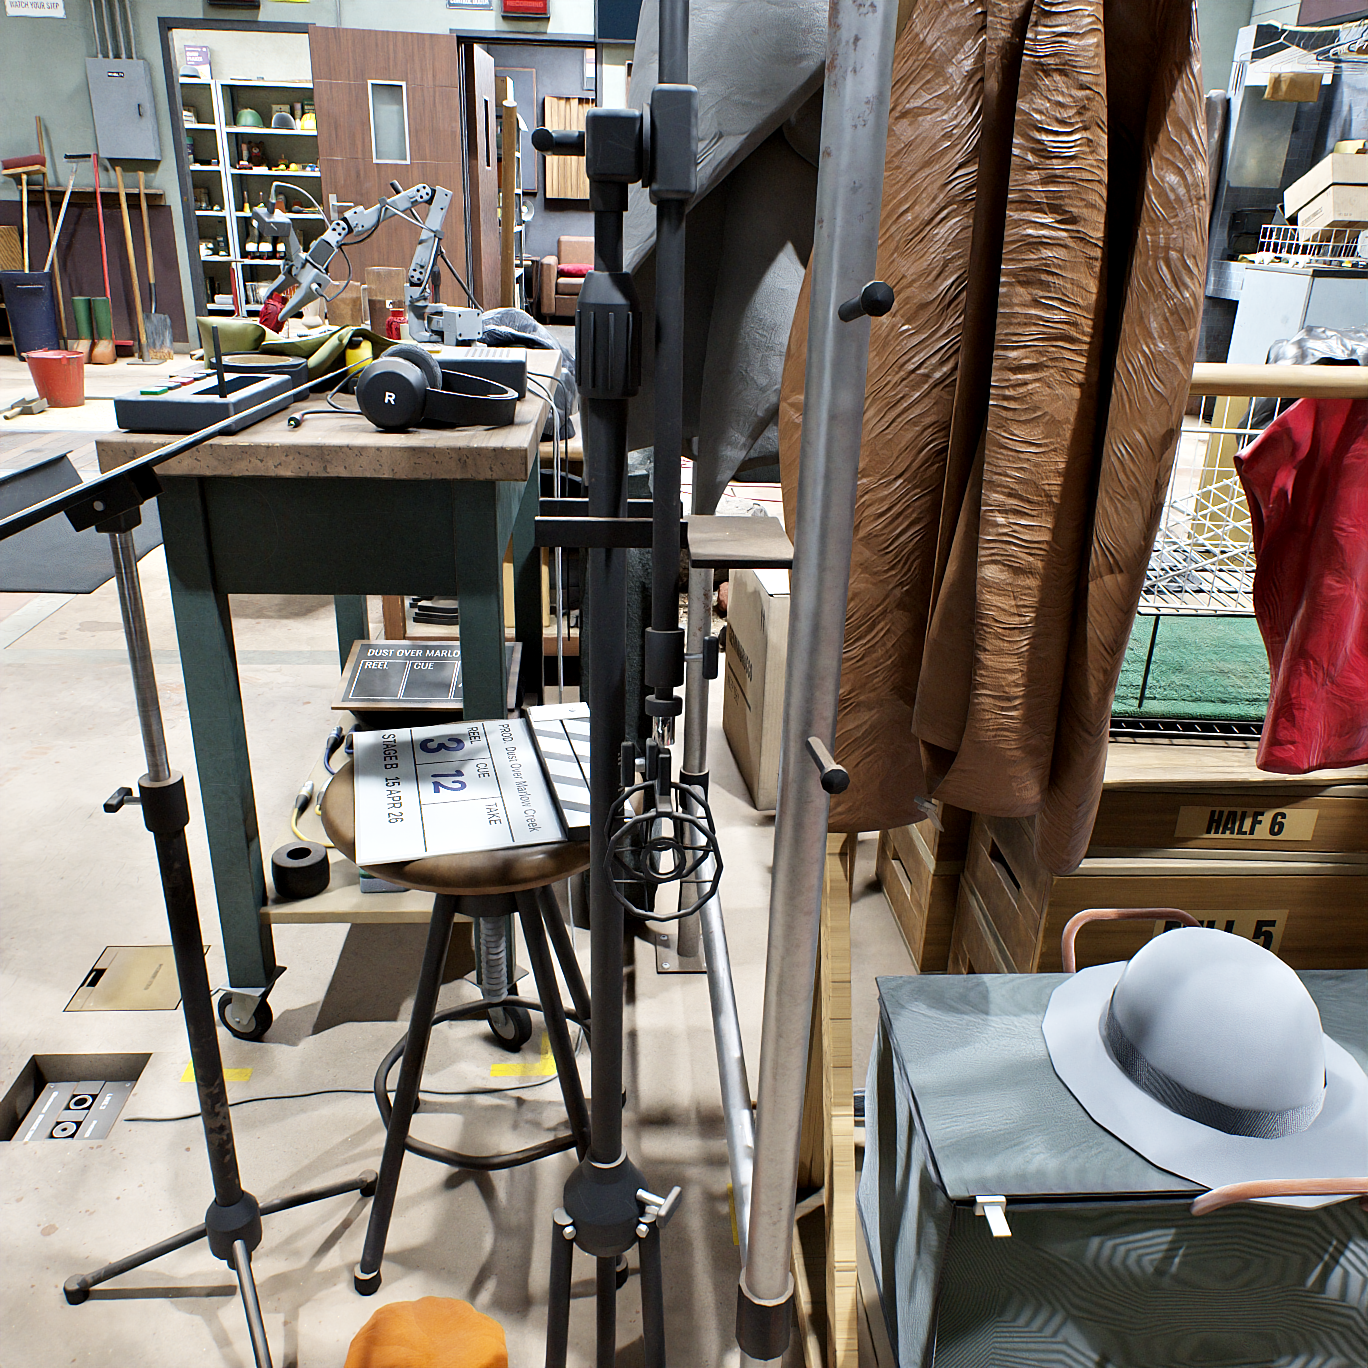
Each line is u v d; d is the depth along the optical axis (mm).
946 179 789
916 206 805
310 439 1263
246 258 10734
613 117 640
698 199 910
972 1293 946
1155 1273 935
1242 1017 939
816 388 625
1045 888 1368
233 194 10684
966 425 810
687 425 1145
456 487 1317
